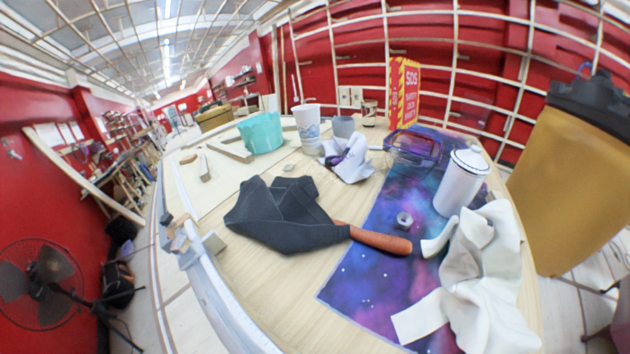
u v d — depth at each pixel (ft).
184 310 1.847
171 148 13.798
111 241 2.732
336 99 9.088
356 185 1.167
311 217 0.925
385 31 4.540
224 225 0.986
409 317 0.376
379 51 5.738
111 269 1.647
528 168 1.407
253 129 1.652
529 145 1.428
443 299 0.383
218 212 1.104
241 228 0.847
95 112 3.315
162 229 0.947
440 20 3.132
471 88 3.830
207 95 26.310
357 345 0.362
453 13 2.404
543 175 0.991
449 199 0.693
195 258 0.604
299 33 7.652
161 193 1.450
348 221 0.907
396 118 1.770
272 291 0.602
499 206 0.408
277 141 1.917
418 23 3.796
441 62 4.187
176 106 29.257
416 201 0.919
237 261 0.748
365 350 0.338
